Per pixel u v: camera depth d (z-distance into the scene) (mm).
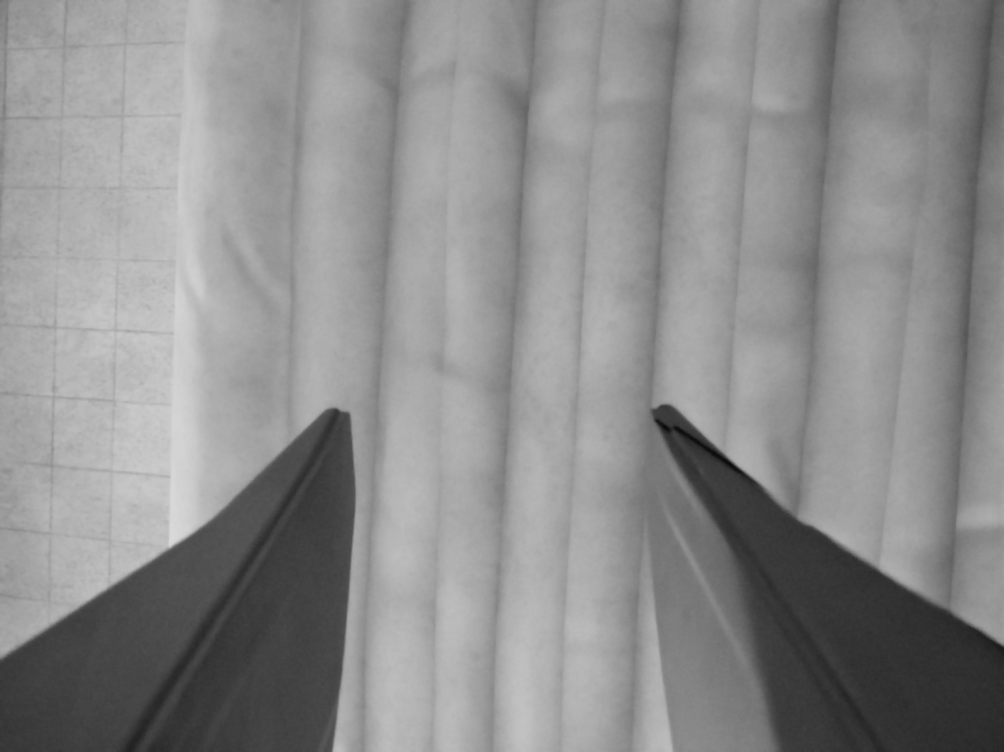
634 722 388
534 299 386
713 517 72
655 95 374
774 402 363
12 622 1394
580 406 381
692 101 370
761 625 61
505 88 387
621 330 376
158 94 1309
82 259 1346
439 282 393
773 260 360
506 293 392
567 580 385
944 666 52
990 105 352
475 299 388
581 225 378
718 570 71
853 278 356
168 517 1325
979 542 350
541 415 384
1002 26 350
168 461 1322
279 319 428
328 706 86
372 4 401
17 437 1381
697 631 78
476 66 386
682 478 81
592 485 379
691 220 368
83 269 1346
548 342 382
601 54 376
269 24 418
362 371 407
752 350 362
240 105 416
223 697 58
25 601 1387
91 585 1359
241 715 61
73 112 1342
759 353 362
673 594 86
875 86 352
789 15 357
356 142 402
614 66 373
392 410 403
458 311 390
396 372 401
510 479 393
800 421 368
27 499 1380
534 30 392
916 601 59
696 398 368
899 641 55
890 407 352
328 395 405
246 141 417
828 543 67
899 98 348
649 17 372
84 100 1337
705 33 367
